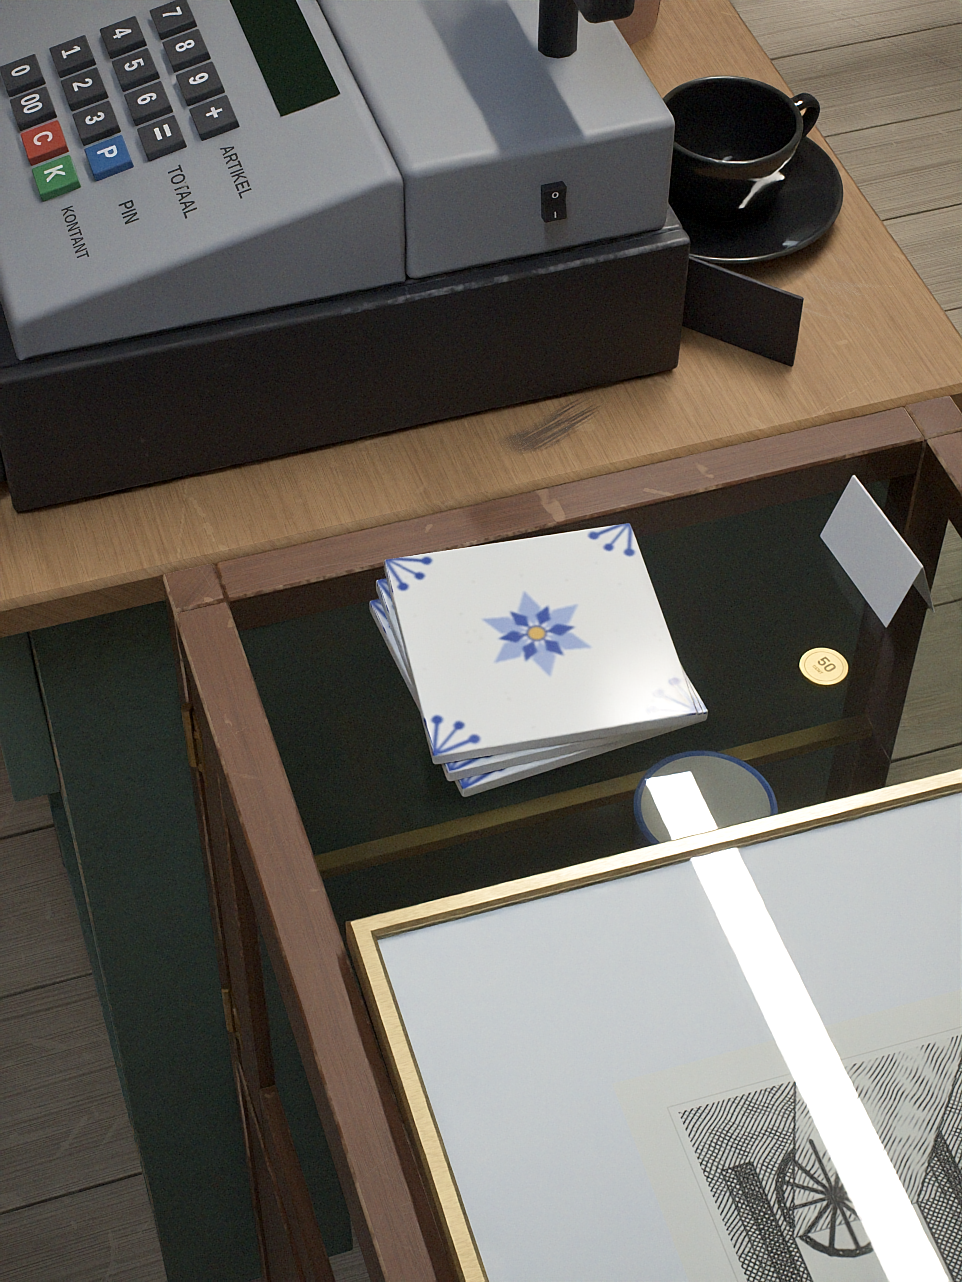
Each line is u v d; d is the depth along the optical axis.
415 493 1.253
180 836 1.441
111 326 1.172
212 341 1.188
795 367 1.324
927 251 2.829
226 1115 1.712
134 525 1.235
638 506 1.210
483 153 1.171
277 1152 1.376
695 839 1.043
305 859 1.055
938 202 2.892
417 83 1.209
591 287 1.246
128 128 1.225
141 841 1.431
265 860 1.054
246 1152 1.615
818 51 3.105
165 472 1.246
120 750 1.360
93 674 1.302
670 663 1.108
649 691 1.096
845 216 1.416
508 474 1.264
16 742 1.324
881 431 1.248
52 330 1.161
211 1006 1.596
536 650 1.112
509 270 1.225
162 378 1.195
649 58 1.524
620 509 1.207
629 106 1.198
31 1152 2.002
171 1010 1.583
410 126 1.184
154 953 1.526
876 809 1.058
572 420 1.293
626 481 1.220
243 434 1.243
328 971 1.015
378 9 1.253
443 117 1.189
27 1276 1.926
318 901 1.039
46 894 2.181
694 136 1.413
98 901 1.463
